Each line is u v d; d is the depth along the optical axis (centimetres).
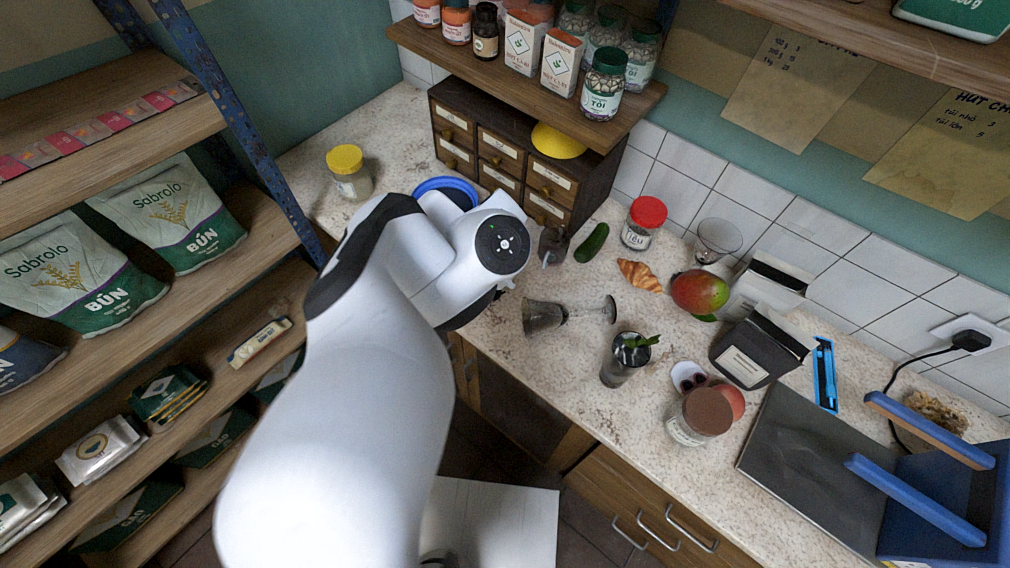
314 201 115.0
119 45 84.2
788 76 76.0
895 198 79.0
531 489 86.1
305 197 115.5
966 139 67.8
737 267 110.5
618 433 88.2
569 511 156.6
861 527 79.6
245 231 106.3
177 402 115.7
